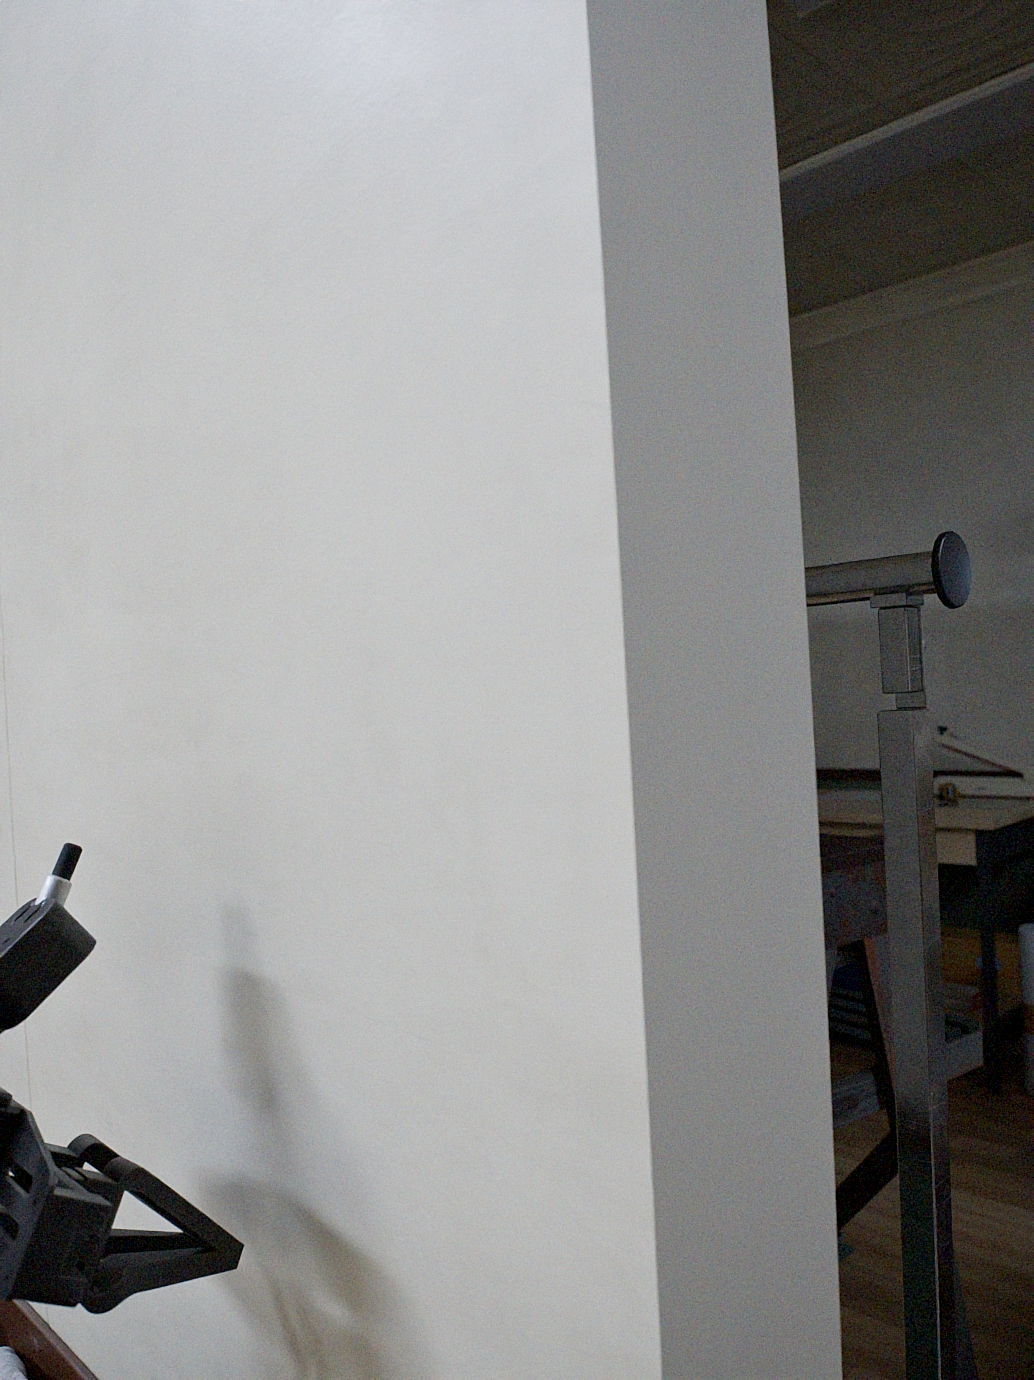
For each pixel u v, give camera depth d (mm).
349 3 393
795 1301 356
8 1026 406
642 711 312
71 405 595
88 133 570
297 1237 451
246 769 466
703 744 332
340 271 402
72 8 583
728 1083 334
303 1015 440
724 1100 332
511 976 347
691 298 338
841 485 4451
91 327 572
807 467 4564
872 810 3733
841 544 4462
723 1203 330
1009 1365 2048
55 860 637
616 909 313
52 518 621
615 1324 319
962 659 4106
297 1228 451
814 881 373
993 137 2923
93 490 576
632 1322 314
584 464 316
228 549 471
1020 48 2549
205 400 482
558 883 330
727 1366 328
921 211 3479
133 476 539
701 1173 323
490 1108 357
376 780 397
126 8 532
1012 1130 3123
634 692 310
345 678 409
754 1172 342
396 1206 398
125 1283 403
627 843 309
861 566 683
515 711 341
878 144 2944
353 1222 420
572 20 313
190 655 500
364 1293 416
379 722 394
